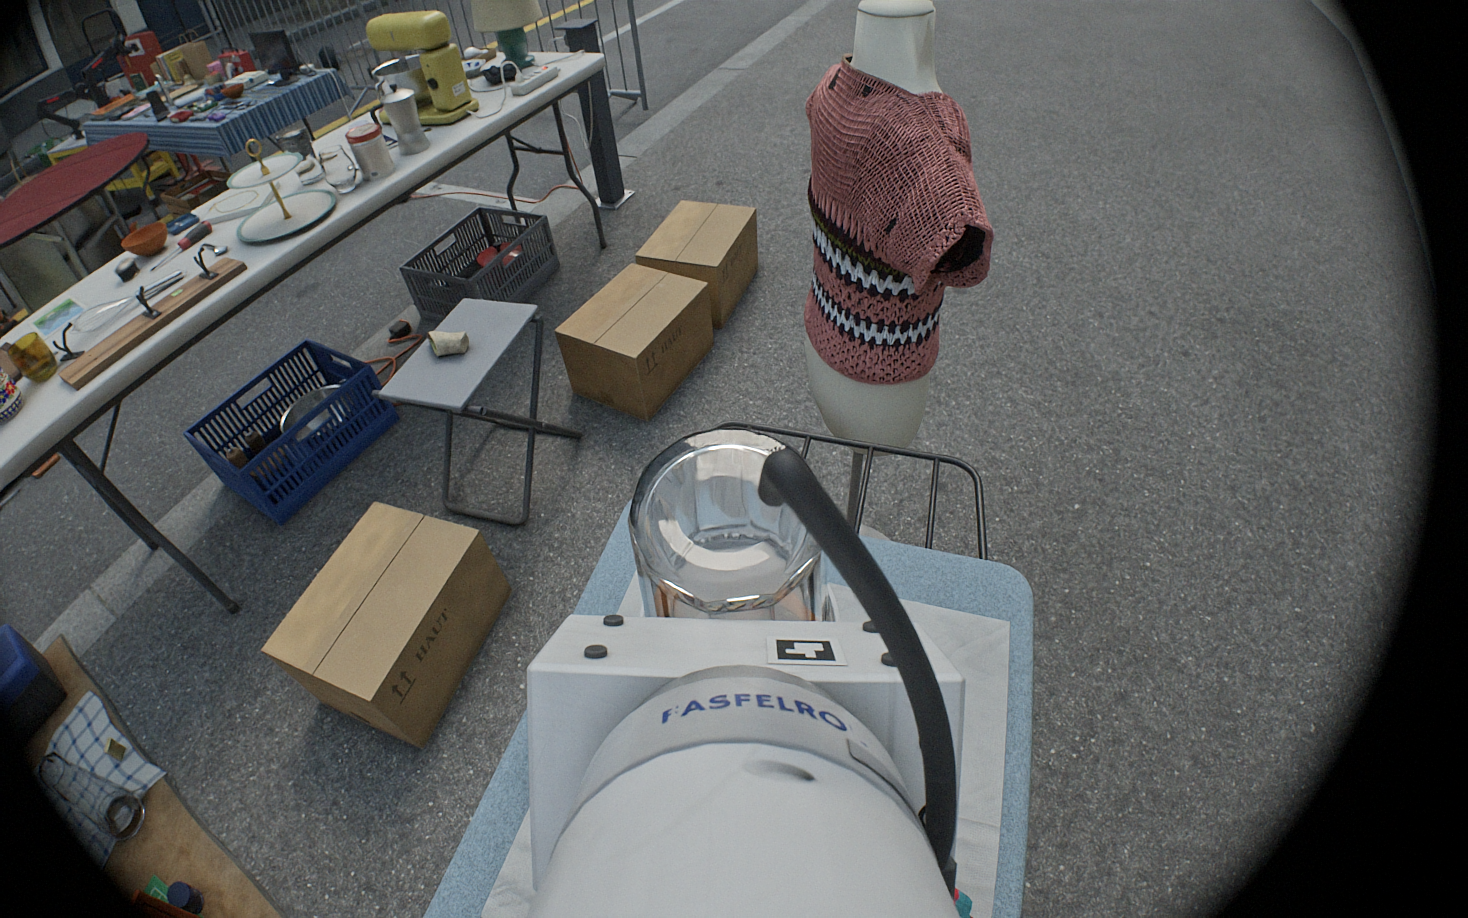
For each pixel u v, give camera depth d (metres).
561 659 0.163
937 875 0.095
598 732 0.157
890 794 0.110
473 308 1.702
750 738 0.113
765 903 0.071
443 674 1.362
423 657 1.291
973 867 0.389
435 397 1.450
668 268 2.196
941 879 0.096
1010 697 0.469
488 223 2.721
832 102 0.811
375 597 1.320
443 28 1.846
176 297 1.342
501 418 1.505
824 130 0.829
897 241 0.748
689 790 0.098
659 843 0.086
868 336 0.918
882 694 0.152
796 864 0.079
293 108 3.199
